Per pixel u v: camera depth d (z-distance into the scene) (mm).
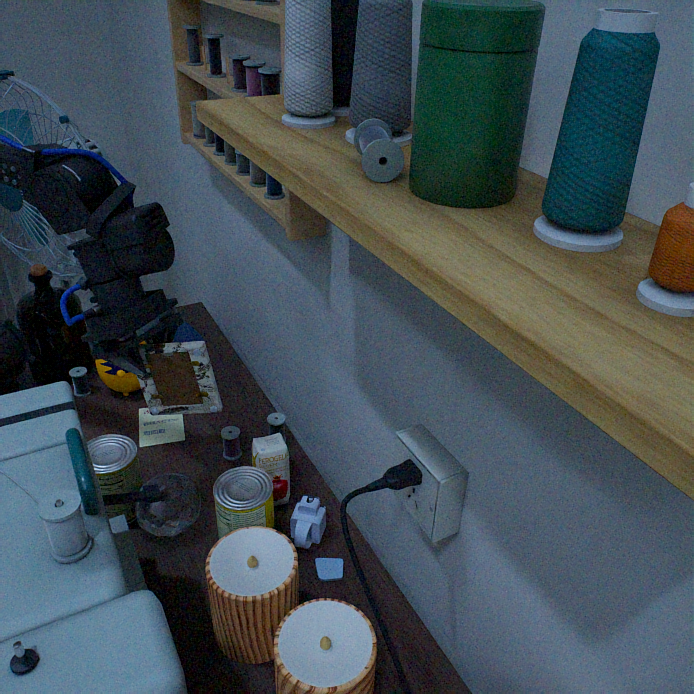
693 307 296
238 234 1151
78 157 751
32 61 1713
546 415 527
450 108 379
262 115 597
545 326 286
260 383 1243
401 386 737
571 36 420
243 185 917
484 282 321
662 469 232
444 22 360
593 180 338
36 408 630
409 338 696
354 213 397
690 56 353
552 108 448
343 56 580
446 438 675
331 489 1023
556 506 542
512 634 648
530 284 321
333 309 857
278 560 719
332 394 928
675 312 297
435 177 404
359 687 609
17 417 618
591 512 506
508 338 292
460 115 379
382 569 843
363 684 613
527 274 330
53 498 467
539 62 449
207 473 983
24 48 1691
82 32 1734
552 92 444
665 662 472
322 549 868
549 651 598
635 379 254
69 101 1799
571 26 418
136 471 874
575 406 263
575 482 514
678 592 446
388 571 894
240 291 1221
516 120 387
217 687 707
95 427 1066
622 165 335
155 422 1080
